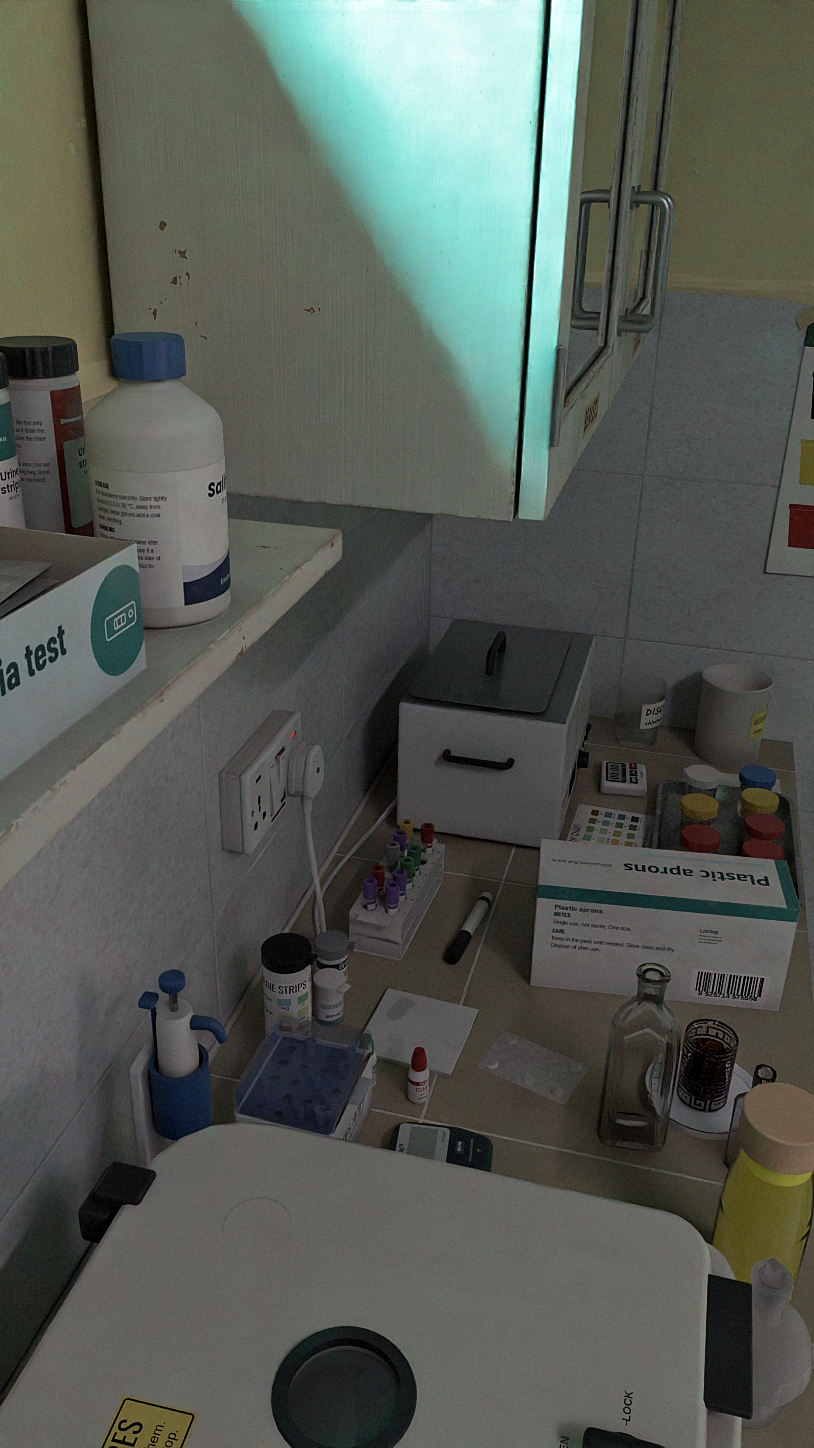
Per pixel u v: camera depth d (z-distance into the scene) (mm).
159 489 539
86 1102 887
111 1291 636
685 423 1616
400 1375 594
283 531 725
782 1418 814
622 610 1753
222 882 1106
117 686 506
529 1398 587
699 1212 972
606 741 1757
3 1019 754
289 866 1304
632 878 1189
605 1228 681
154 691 506
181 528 550
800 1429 807
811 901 1878
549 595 1773
